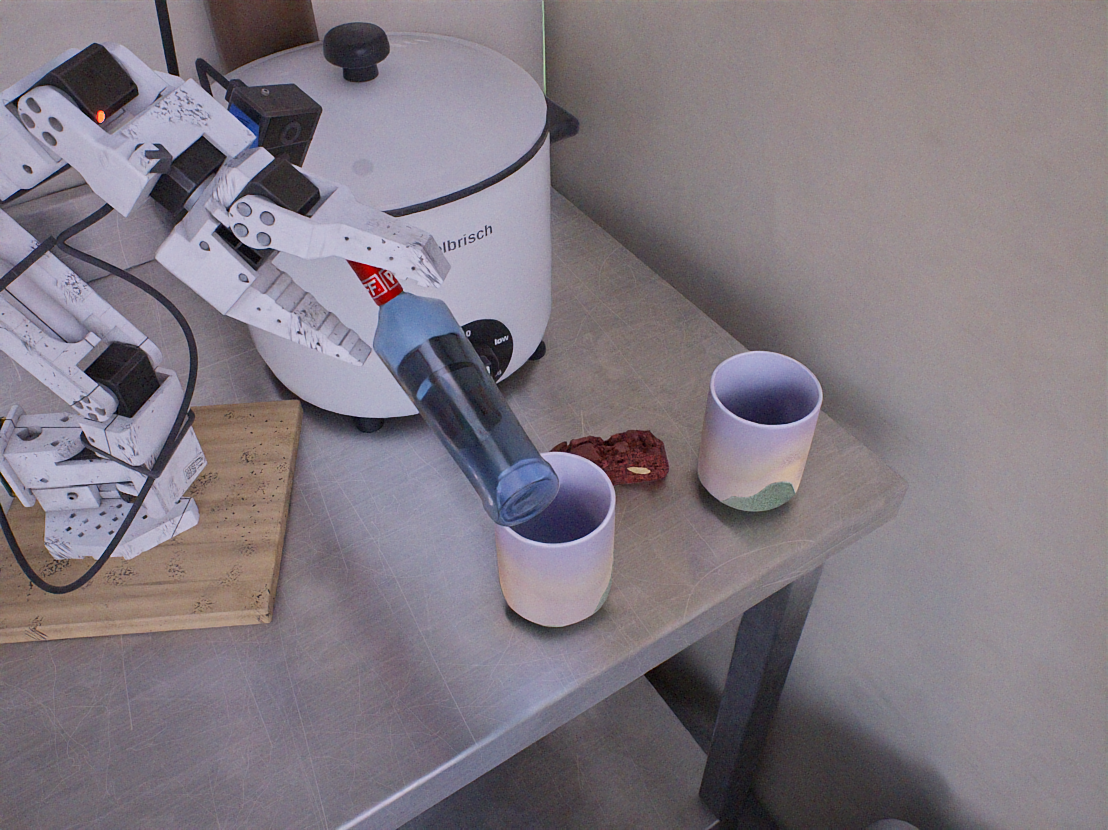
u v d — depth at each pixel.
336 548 0.616
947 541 0.745
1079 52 0.501
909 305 0.677
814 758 1.092
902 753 0.927
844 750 1.023
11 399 0.721
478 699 0.539
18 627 0.561
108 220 0.798
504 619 0.576
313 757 0.517
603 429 0.687
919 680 0.853
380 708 0.537
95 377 0.511
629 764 1.123
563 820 1.078
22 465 0.568
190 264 0.404
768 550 0.609
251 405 0.690
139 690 0.548
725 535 0.618
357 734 0.526
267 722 0.532
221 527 0.611
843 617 0.918
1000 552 0.700
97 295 0.522
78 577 0.586
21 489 0.578
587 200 1.014
